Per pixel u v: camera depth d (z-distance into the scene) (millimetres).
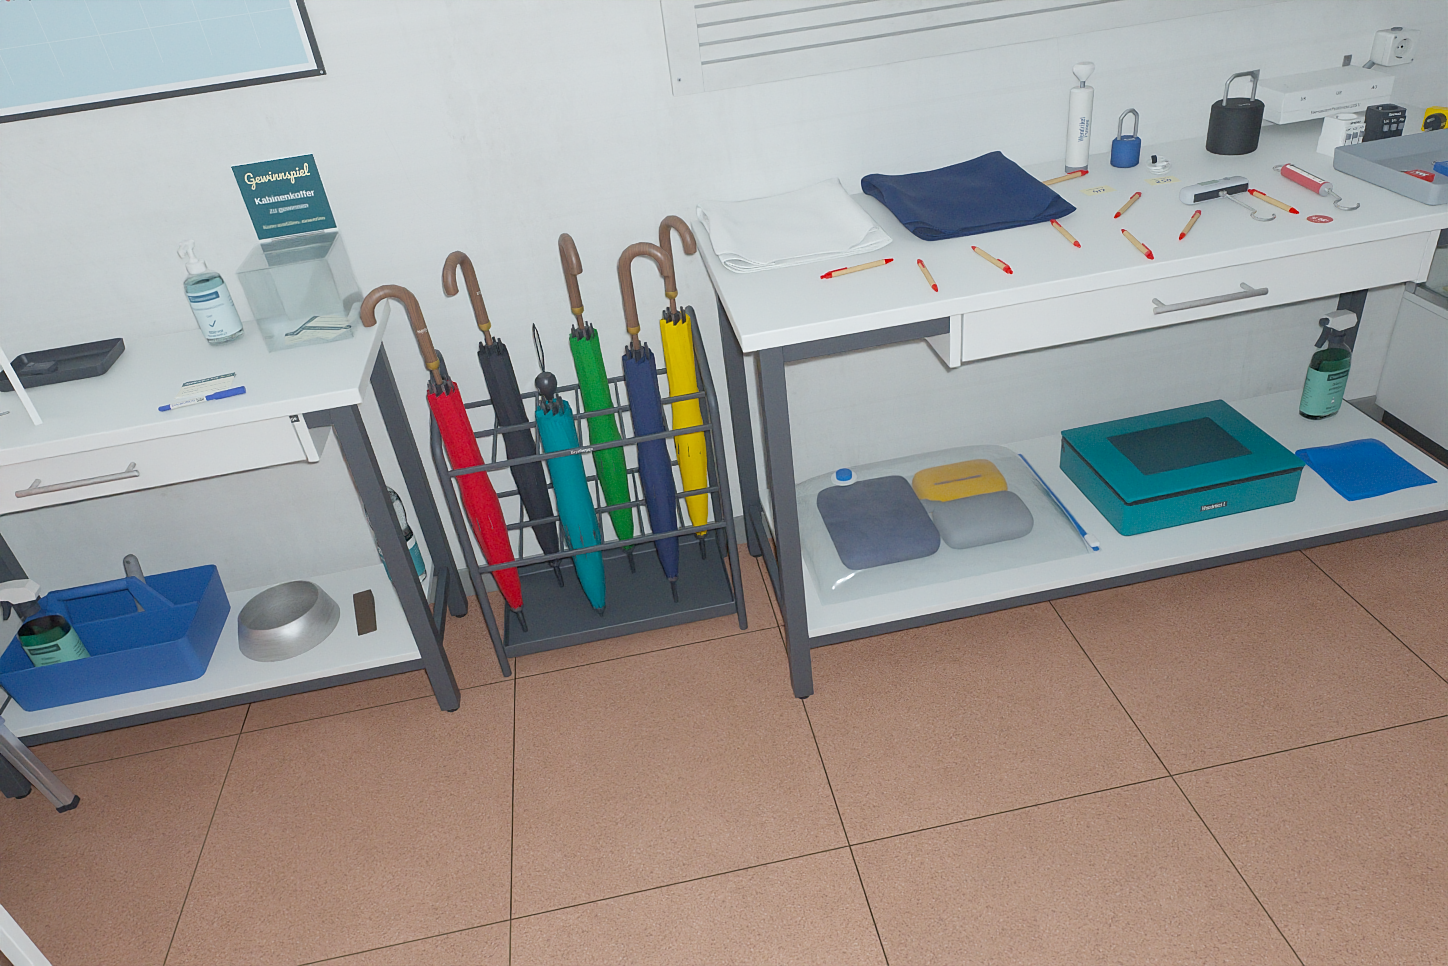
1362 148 1889
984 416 2471
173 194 1900
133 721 2030
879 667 2116
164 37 1759
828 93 2001
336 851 1875
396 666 2067
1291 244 1649
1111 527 2136
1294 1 2058
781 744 1970
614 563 2440
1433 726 1830
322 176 1927
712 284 2173
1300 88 2042
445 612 2217
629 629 2210
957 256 1747
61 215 1887
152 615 2094
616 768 1966
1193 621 2125
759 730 2007
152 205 1904
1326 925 1542
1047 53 2031
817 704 2048
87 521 2223
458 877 1796
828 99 2007
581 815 1880
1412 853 1626
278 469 2233
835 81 1991
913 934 1607
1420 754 1782
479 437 2274
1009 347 1708
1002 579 2035
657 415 1963
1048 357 2412
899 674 2093
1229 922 1564
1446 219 1673
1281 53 2111
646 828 1839
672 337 2021
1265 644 2046
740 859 1760
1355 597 2130
